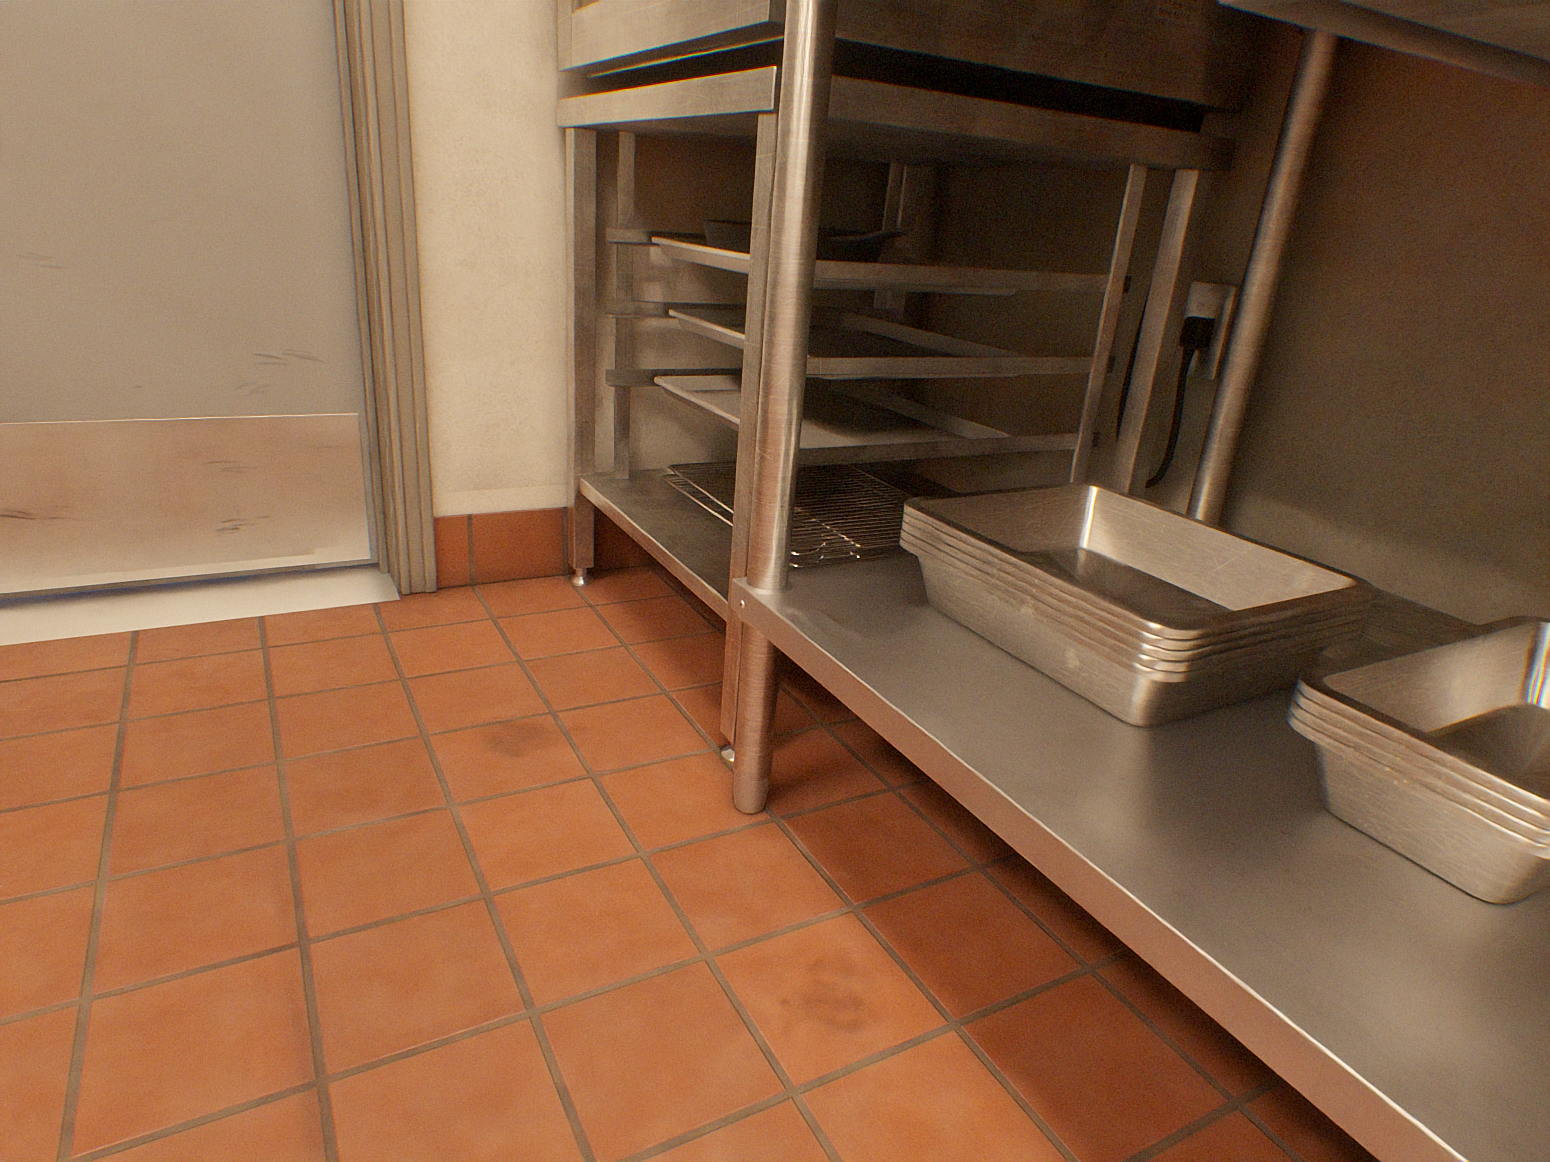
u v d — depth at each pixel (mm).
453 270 1376
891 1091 720
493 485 1516
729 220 1546
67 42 1172
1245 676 761
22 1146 629
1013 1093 727
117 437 1342
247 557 1479
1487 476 1012
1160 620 676
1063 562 974
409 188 1292
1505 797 522
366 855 922
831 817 1039
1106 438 1450
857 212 1650
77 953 783
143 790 989
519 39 1311
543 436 1527
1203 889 558
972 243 1657
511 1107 683
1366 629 956
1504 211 971
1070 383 1500
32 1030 712
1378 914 549
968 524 944
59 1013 728
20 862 877
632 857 950
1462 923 547
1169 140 1077
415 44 1255
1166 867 574
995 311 1627
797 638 855
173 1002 745
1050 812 619
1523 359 972
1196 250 1173
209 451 1402
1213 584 895
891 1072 736
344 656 1294
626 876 923
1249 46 1097
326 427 1466
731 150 1506
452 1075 704
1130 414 1253
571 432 1496
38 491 1320
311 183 1345
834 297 1688
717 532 1320
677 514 1380
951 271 1084
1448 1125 419
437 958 808
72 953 783
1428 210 1032
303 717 1144
